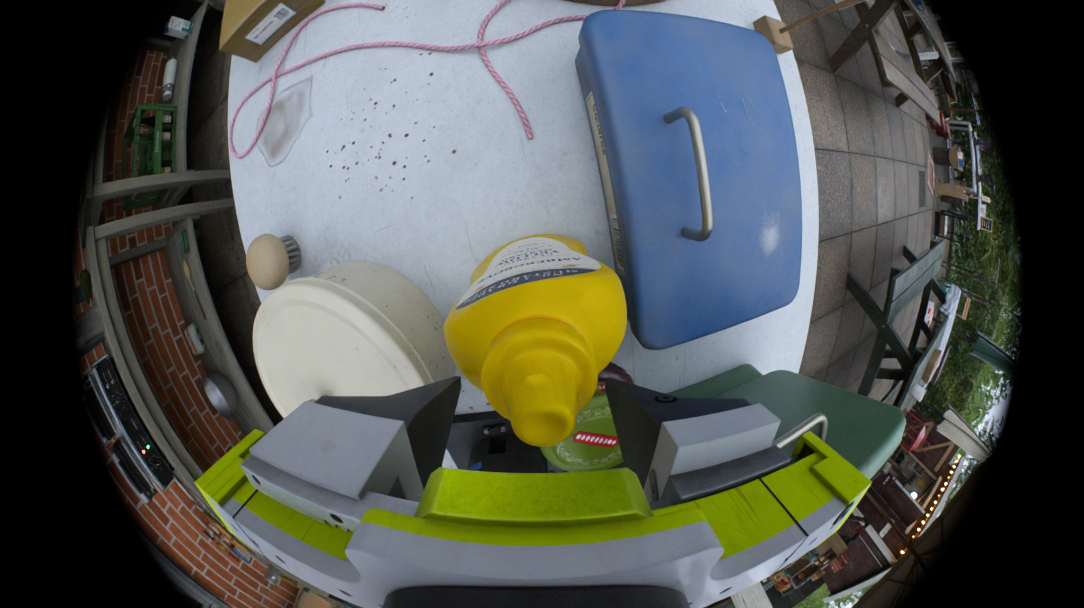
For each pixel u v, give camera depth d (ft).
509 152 0.735
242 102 0.519
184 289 1.941
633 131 0.533
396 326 0.598
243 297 3.059
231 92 0.492
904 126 2.715
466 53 0.629
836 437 0.377
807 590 5.836
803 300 0.971
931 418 5.164
